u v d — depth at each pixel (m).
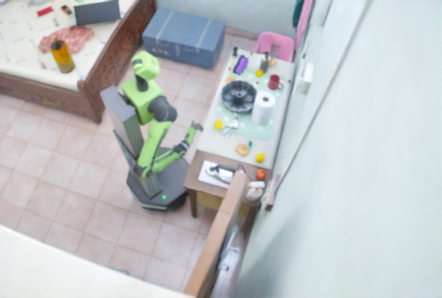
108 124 3.279
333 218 0.551
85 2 3.328
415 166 0.310
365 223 0.402
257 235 2.045
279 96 2.559
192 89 3.517
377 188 0.396
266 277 1.116
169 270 2.714
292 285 0.695
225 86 2.461
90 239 2.776
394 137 0.384
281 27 3.624
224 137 2.379
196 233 2.868
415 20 0.391
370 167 0.442
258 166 2.310
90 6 2.866
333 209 0.568
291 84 2.624
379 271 0.320
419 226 0.270
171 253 2.778
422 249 0.254
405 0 0.443
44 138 3.168
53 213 2.848
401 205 0.318
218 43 3.482
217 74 3.622
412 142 0.331
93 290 0.556
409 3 0.424
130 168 2.634
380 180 0.393
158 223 2.885
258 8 3.482
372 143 0.460
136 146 2.014
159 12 3.571
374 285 0.320
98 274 0.569
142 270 2.697
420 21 0.374
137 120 1.823
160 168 2.024
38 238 2.737
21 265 0.562
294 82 2.599
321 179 0.733
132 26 3.384
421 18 0.372
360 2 0.769
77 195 2.940
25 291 0.543
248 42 3.859
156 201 2.712
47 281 0.555
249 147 2.357
